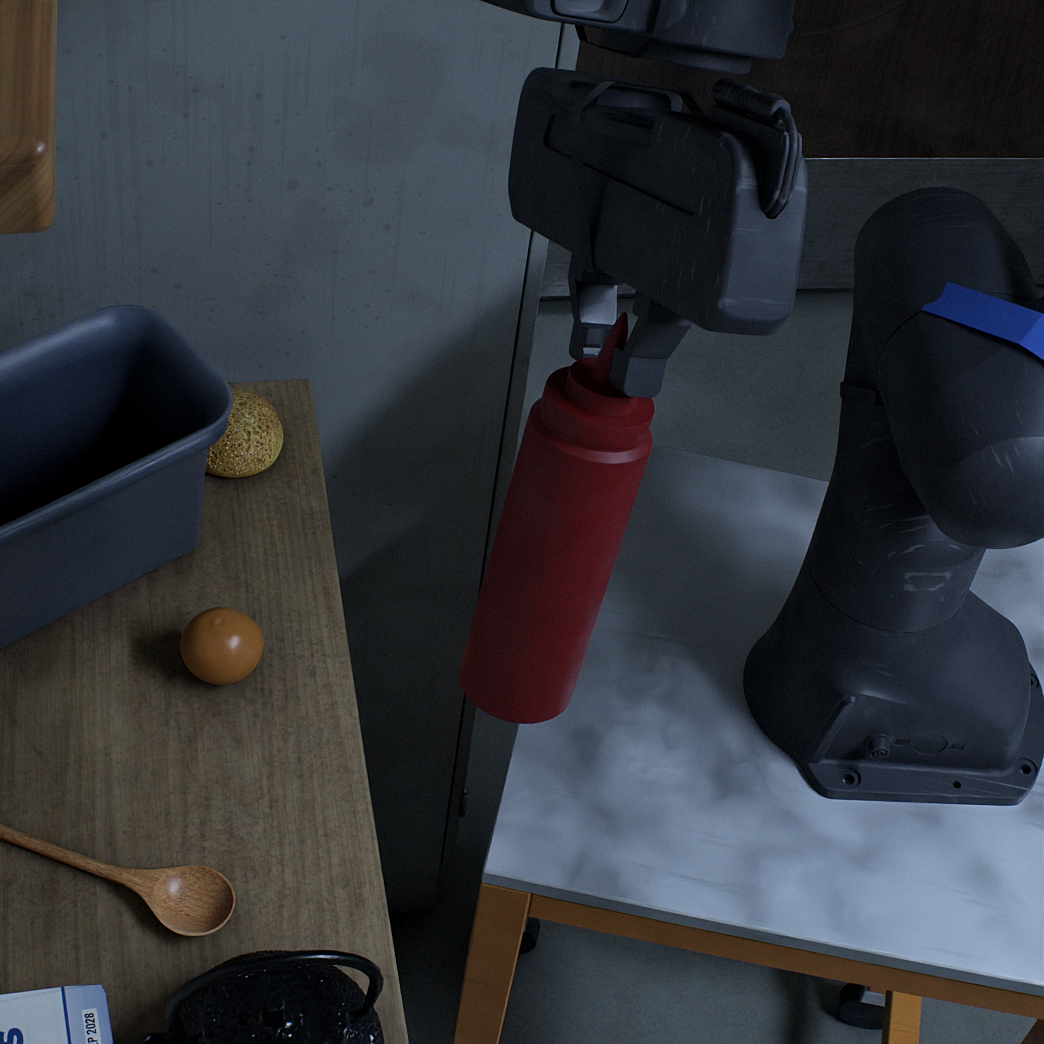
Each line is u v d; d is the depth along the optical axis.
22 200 0.278
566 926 2.136
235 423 1.324
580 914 1.273
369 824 1.163
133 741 1.183
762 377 2.770
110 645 1.230
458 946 2.104
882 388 1.125
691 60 0.751
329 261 1.390
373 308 1.433
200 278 1.380
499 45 1.272
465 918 2.129
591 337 0.829
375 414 1.519
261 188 1.328
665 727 1.346
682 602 1.424
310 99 1.278
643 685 1.368
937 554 1.189
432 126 1.314
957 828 1.315
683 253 0.737
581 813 1.290
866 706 1.283
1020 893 1.284
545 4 0.717
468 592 1.710
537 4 0.715
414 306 1.439
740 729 1.352
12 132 0.273
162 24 1.211
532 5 0.715
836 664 1.277
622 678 1.370
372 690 1.795
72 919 1.095
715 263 0.715
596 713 1.347
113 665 1.220
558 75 0.819
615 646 1.389
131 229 1.334
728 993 2.101
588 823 1.285
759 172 0.710
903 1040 1.855
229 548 1.295
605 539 0.843
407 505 1.607
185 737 1.190
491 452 1.576
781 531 1.482
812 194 2.740
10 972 1.067
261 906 1.117
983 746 1.315
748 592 1.437
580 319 0.834
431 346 1.474
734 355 2.795
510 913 1.285
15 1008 0.983
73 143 1.269
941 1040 2.088
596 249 0.801
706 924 1.251
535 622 0.863
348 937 1.110
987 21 2.552
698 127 0.730
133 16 1.202
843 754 1.325
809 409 2.737
